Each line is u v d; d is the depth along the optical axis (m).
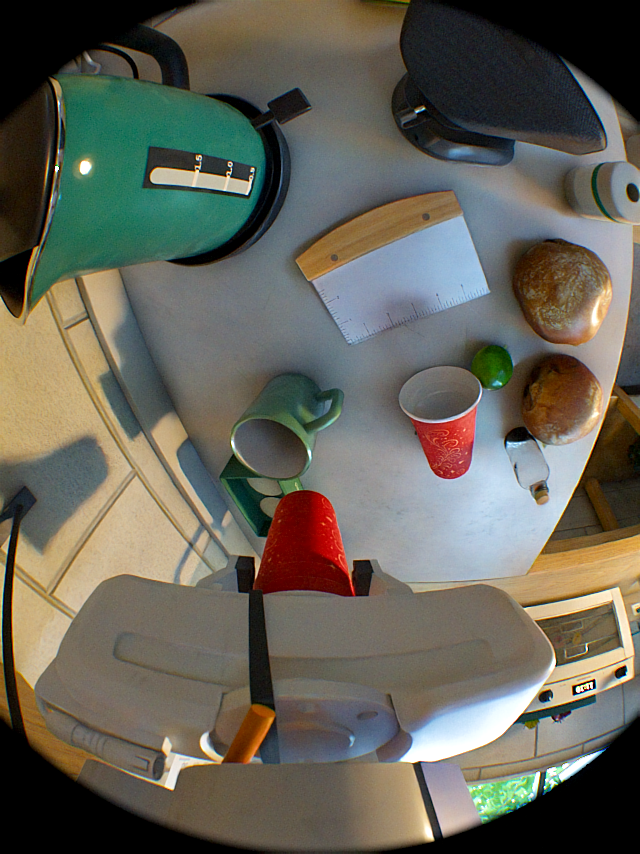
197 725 0.052
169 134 0.097
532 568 0.497
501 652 0.079
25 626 0.152
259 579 0.168
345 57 0.133
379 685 0.075
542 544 0.430
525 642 0.077
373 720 0.062
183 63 0.107
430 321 0.272
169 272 0.290
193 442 0.441
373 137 0.182
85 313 0.269
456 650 0.088
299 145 0.197
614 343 0.223
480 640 0.090
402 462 0.380
